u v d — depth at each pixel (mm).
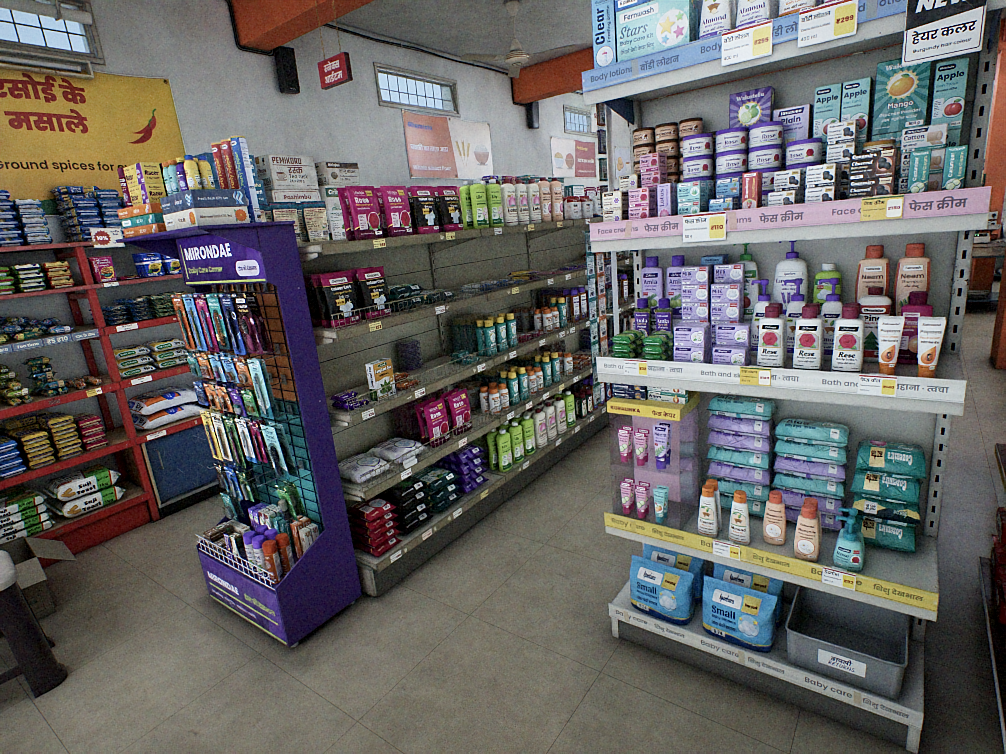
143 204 2004
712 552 1756
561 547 2723
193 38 3725
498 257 3530
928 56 1157
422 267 2993
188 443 3568
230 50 3926
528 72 6421
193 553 3004
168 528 3312
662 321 1848
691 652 1923
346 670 2075
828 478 1702
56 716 1995
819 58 1532
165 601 2605
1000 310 4673
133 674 2162
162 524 3370
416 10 4511
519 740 1724
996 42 1325
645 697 1832
